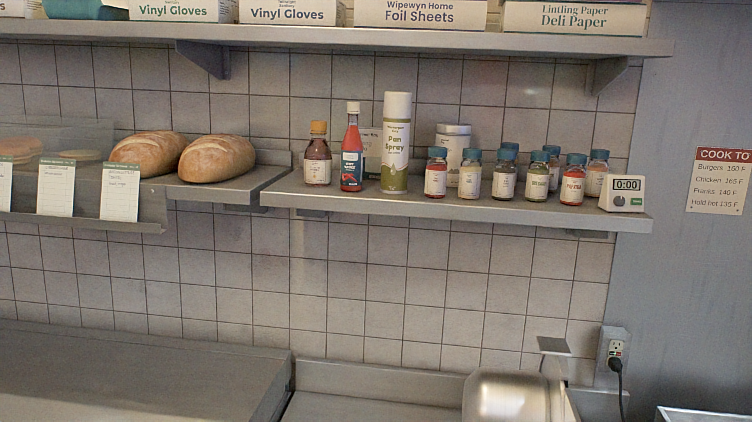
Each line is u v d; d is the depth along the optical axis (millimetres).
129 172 1176
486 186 1294
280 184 1221
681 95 1288
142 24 1137
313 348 1585
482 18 1127
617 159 1346
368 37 1082
